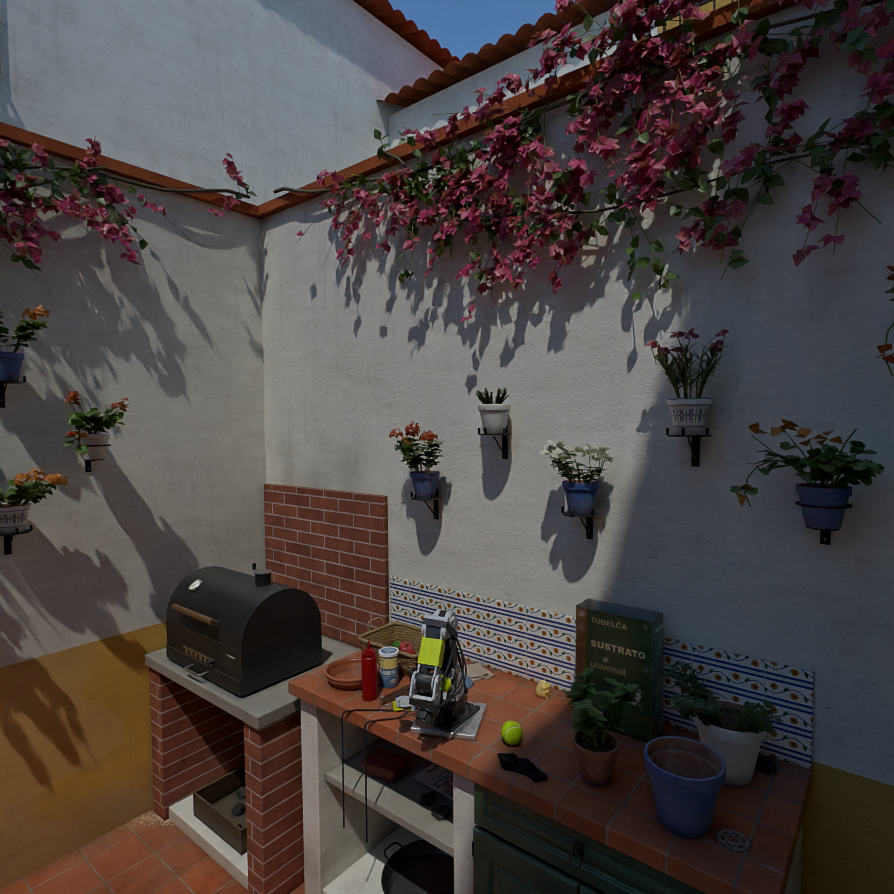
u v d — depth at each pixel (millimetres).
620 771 1598
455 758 1672
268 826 2175
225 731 2910
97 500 2542
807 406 1577
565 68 5179
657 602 1860
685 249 1679
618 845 1363
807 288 1566
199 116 4819
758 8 1576
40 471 2166
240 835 2377
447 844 1800
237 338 3059
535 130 2012
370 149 6355
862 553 1513
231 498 3051
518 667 2192
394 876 2236
